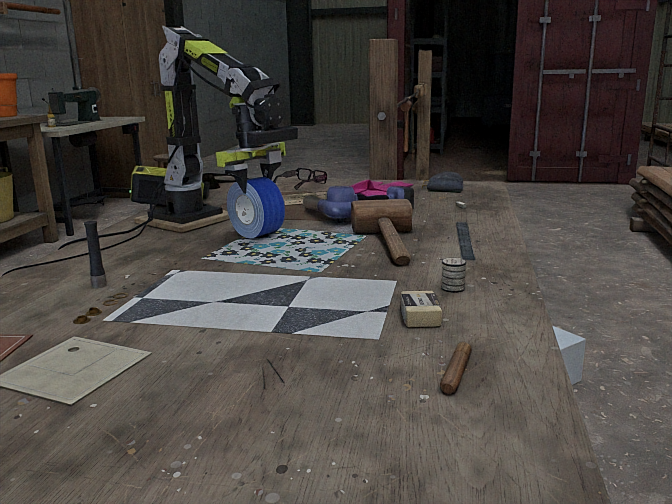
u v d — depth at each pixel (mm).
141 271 1228
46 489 596
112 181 5788
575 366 2302
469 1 11198
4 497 586
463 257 1271
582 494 574
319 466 622
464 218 1590
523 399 737
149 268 1246
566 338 2305
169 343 906
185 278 1179
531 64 5823
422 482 595
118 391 774
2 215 4004
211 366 834
